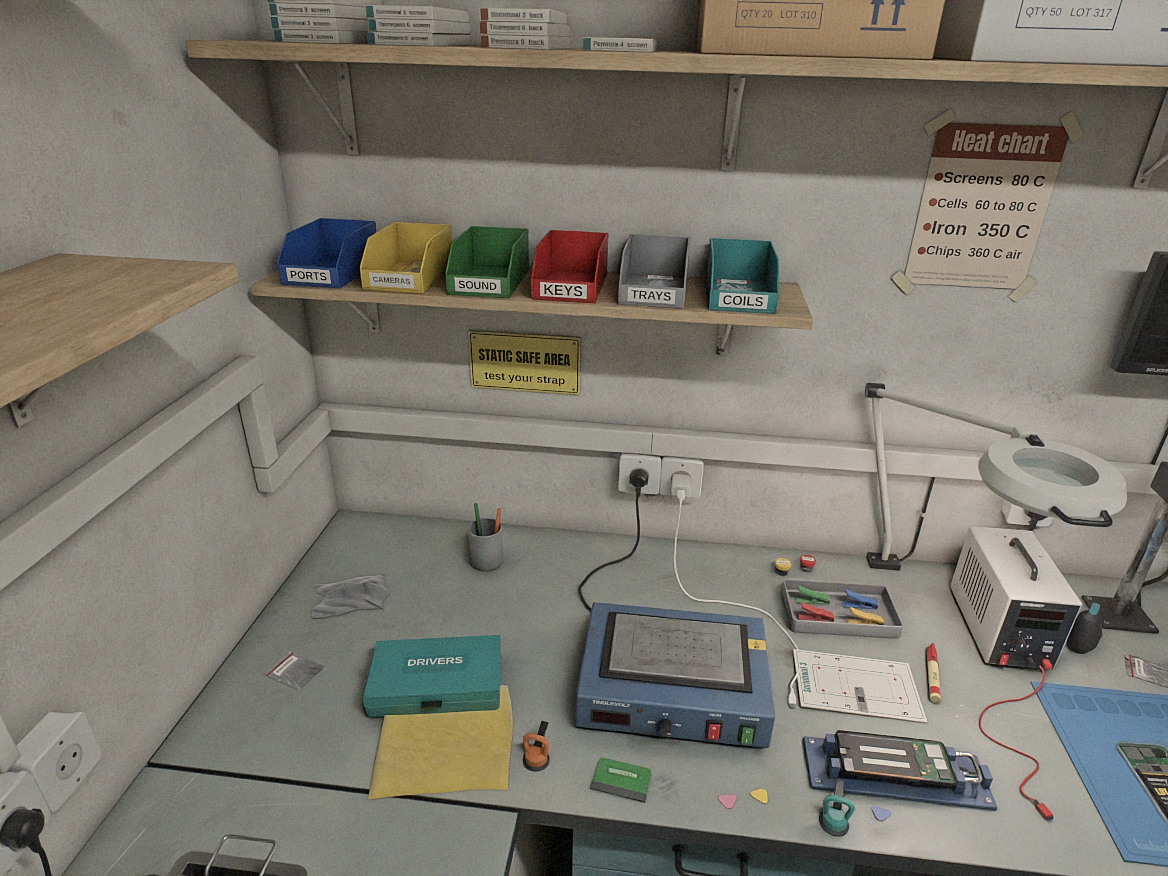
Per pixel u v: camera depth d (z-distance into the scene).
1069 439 1.411
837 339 1.373
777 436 1.476
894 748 1.114
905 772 1.077
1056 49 0.943
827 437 1.469
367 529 1.628
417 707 1.172
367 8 1.020
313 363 1.524
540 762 1.100
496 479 1.608
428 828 1.019
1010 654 1.283
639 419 1.499
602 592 1.461
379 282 1.224
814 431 1.466
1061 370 1.351
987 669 1.303
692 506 1.581
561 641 1.340
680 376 1.444
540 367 1.465
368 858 0.980
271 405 1.374
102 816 1.019
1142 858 1.001
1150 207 1.208
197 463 1.168
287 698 1.211
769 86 1.191
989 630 1.297
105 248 0.947
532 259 1.370
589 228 1.331
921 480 1.489
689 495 1.465
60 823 0.946
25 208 0.827
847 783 1.087
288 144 1.323
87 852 0.978
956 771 1.090
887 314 1.340
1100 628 1.312
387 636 1.341
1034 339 1.330
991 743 1.165
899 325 1.347
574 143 1.266
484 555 1.490
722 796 1.071
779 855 1.093
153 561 1.083
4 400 0.568
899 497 1.513
